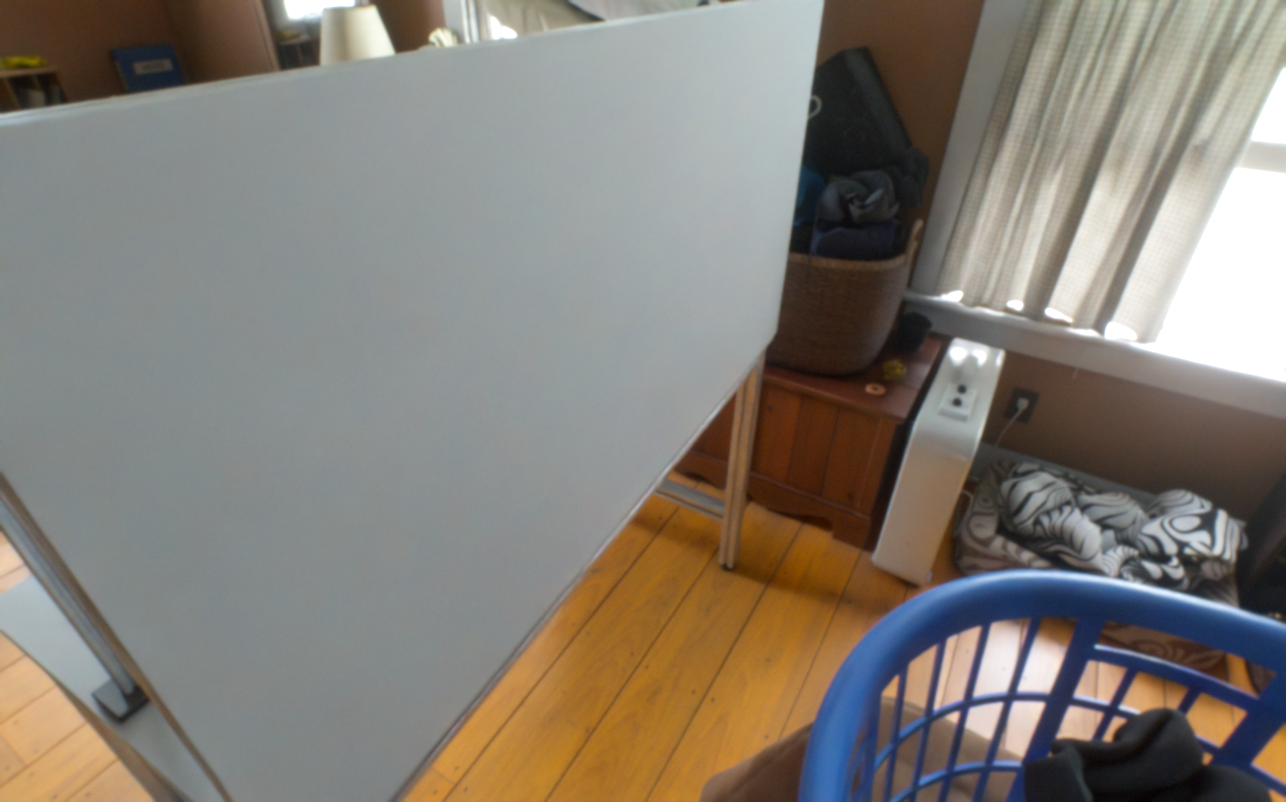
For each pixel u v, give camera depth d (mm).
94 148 311
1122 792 526
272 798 536
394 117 451
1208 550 1668
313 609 516
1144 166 1594
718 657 1682
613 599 1827
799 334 1770
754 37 930
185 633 425
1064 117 1604
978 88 1702
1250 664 1641
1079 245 1780
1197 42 1420
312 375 453
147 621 400
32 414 320
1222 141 1507
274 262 405
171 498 392
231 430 412
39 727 1514
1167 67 1478
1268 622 568
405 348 521
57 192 304
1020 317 1902
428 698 692
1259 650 564
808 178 1634
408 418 547
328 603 528
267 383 425
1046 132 1642
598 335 786
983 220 1858
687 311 1006
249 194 380
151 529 386
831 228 1668
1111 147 1612
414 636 640
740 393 1570
